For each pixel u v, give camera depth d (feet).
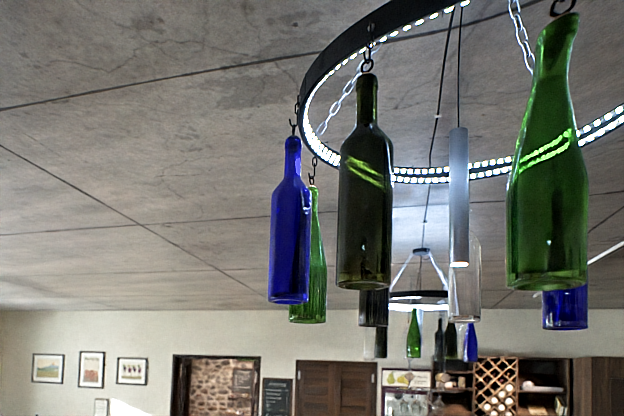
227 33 3.840
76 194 7.710
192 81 4.529
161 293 17.731
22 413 25.423
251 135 5.556
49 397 24.931
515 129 5.129
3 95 4.859
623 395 13.639
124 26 3.800
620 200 7.090
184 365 22.972
